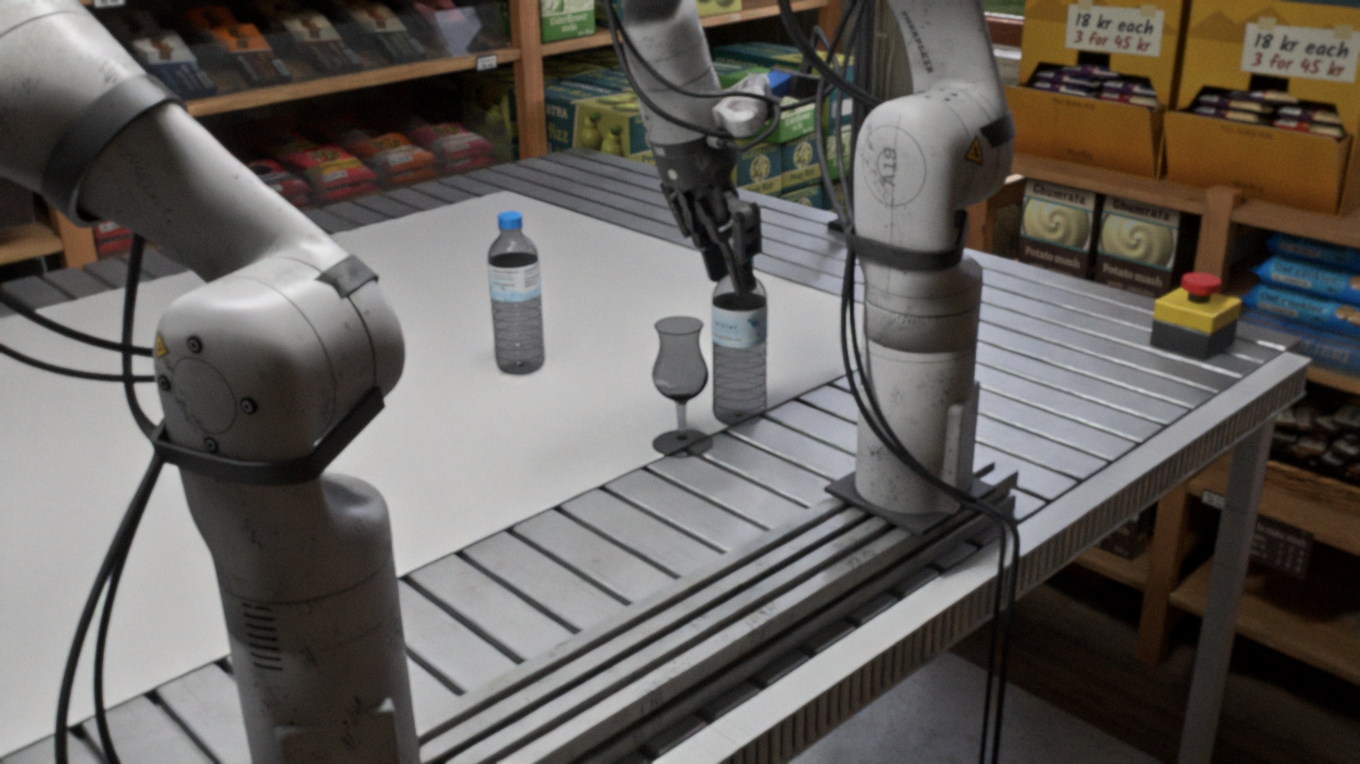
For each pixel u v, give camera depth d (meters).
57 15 0.637
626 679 0.872
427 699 0.917
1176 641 2.424
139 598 1.035
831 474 1.207
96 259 1.966
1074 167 2.234
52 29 0.630
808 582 0.971
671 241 1.847
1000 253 2.675
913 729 1.868
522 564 1.076
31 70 0.620
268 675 0.665
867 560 0.997
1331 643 2.147
